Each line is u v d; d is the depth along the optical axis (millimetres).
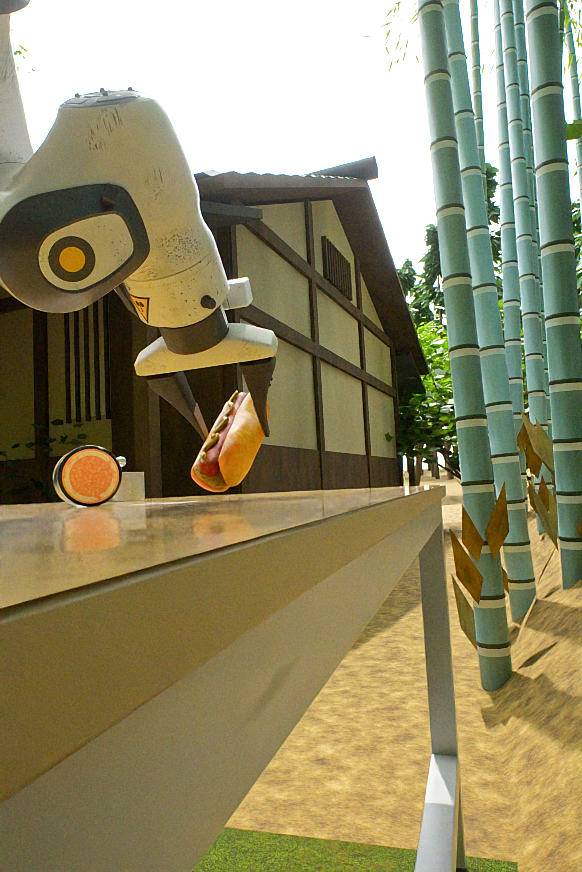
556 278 2740
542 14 2761
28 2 417
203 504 543
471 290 2497
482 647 2339
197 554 126
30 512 566
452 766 1094
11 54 455
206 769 142
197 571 123
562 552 2762
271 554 167
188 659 116
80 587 89
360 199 7053
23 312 5184
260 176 3998
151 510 438
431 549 1175
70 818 96
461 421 2437
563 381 2724
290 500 532
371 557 380
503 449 3023
